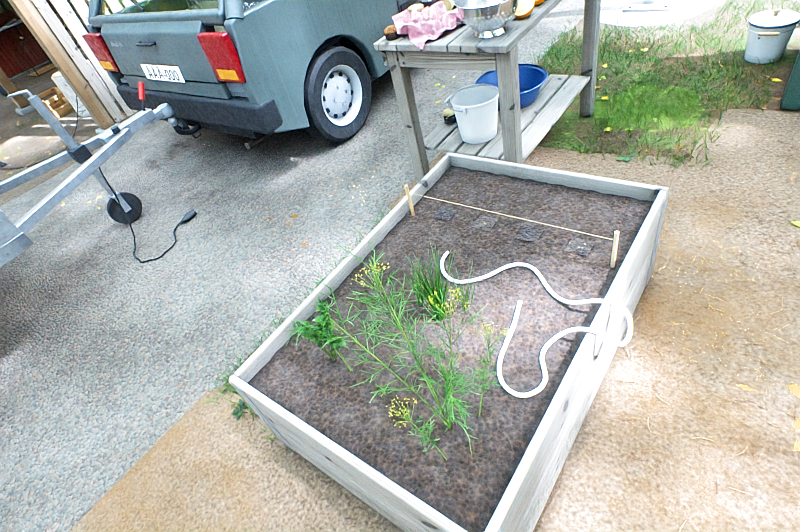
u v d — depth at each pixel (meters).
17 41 6.871
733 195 1.922
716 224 1.833
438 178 1.859
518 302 1.317
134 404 1.864
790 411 1.295
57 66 3.796
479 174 1.815
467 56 1.770
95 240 2.887
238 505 1.468
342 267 1.541
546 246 1.461
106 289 2.482
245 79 2.330
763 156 2.045
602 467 1.304
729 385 1.383
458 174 1.853
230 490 1.510
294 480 1.484
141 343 2.114
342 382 1.273
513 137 1.895
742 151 2.099
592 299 1.210
